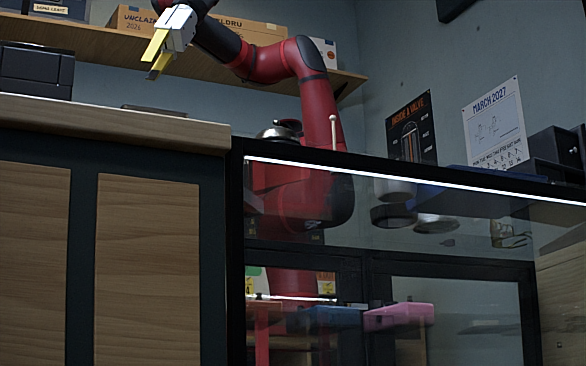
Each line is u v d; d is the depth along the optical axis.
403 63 3.705
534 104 2.839
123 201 1.084
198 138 1.140
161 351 1.041
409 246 3.493
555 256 2.043
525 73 2.901
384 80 3.847
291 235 2.184
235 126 3.650
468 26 3.262
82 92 3.365
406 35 3.705
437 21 3.478
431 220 1.718
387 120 3.778
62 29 3.126
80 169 1.078
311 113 2.095
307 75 2.099
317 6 4.085
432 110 3.445
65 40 3.215
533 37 2.874
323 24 4.065
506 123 2.976
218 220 1.148
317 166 1.275
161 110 1.148
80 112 1.071
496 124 3.031
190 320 1.074
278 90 3.774
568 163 1.761
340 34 4.093
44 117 1.045
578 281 1.949
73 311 1.013
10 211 1.007
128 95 3.459
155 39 1.656
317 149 1.248
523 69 2.914
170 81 3.573
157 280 1.071
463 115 3.235
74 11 3.141
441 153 3.354
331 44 3.709
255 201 1.601
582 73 2.615
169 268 1.084
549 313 2.033
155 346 1.040
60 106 1.060
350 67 4.053
